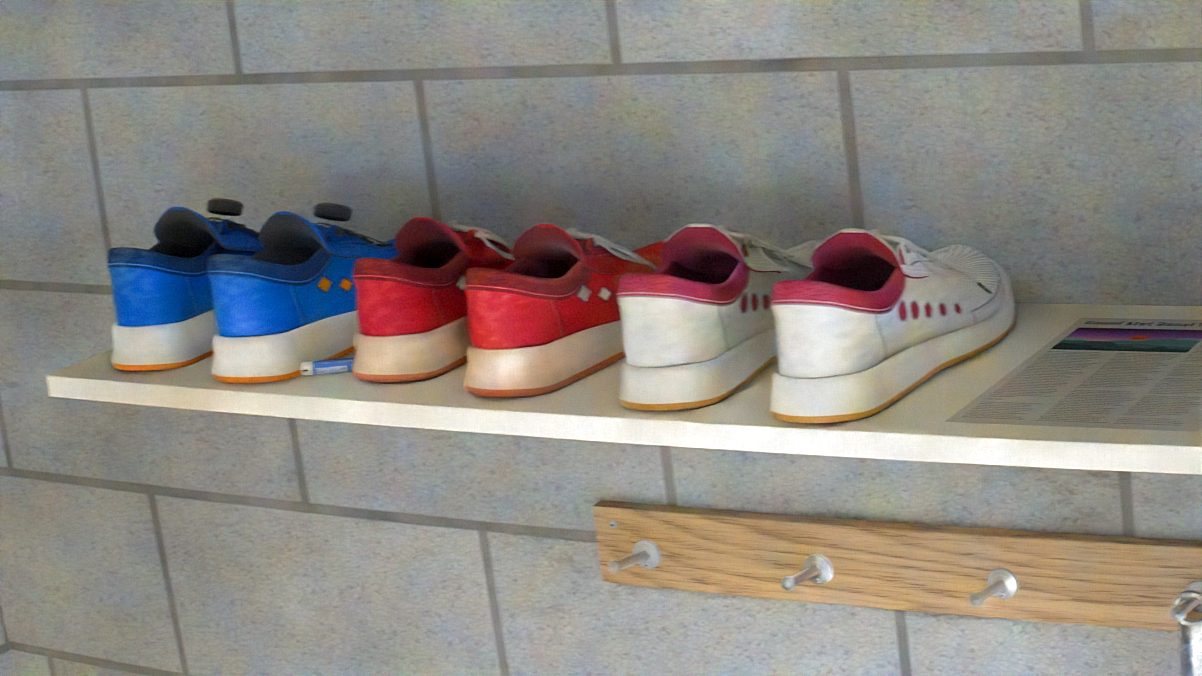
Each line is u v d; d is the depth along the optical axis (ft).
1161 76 5.574
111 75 7.071
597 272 5.609
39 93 7.230
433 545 6.836
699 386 5.179
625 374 5.209
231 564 7.233
